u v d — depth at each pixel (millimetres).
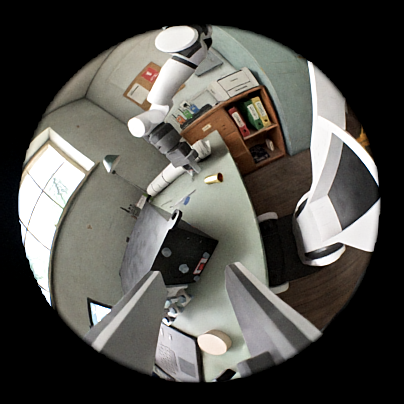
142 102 671
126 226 637
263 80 286
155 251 119
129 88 457
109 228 521
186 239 142
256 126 705
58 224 182
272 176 919
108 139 645
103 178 572
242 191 219
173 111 852
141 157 976
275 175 896
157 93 131
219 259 179
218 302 129
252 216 178
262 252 136
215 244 190
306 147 646
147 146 1104
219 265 173
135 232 216
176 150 287
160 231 131
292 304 273
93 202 467
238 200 216
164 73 83
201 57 52
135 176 849
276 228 558
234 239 181
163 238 119
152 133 241
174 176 466
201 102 774
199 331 99
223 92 453
